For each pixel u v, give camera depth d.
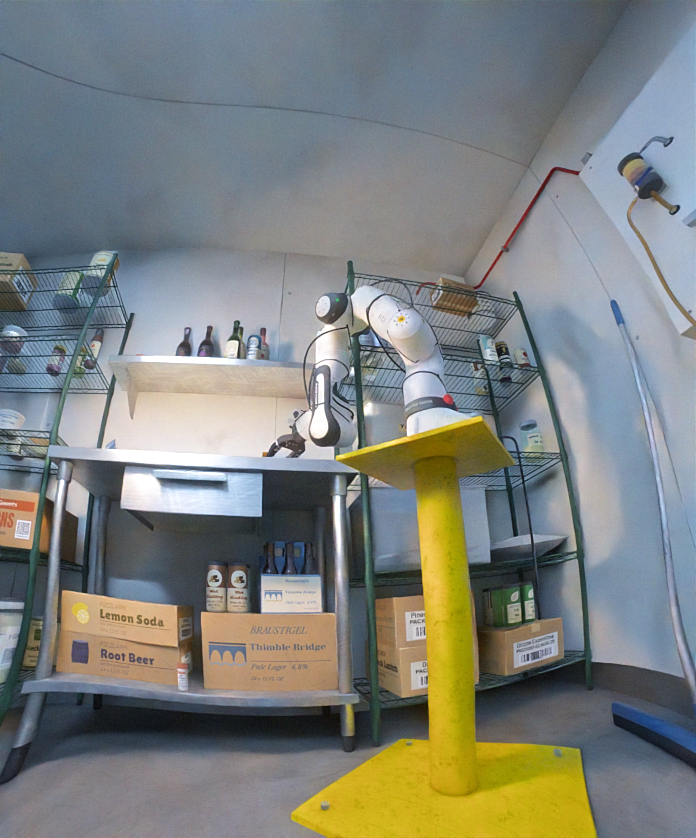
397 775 0.715
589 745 0.750
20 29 1.137
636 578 1.070
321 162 1.711
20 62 1.196
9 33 1.146
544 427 1.706
